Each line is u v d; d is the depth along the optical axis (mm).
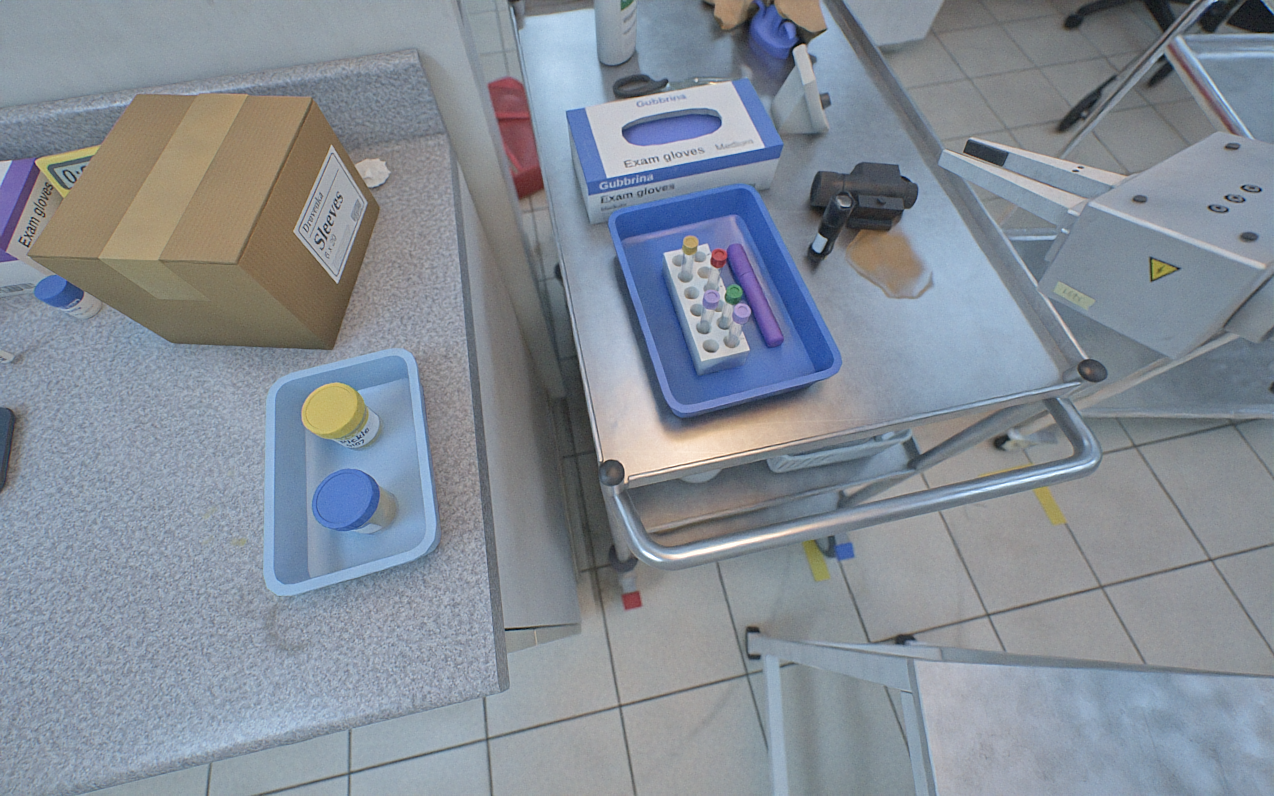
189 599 417
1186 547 1273
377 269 556
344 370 458
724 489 820
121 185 423
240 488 455
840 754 1104
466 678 390
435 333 520
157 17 490
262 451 469
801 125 682
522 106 1834
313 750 1120
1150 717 454
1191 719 452
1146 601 1223
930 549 1280
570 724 1134
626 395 532
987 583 1244
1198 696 460
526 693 1160
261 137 444
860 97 722
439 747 1119
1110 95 1036
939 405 522
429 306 534
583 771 1097
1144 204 270
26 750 374
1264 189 266
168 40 508
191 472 462
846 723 1128
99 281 420
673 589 1249
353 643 401
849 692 1152
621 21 705
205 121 453
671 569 465
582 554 1287
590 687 1163
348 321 528
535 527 727
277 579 381
